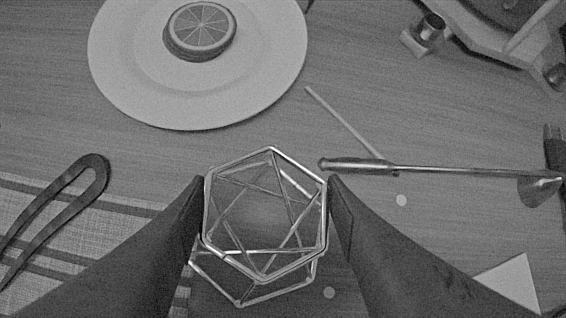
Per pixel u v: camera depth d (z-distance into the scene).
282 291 0.204
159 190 0.217
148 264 0.092
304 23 0.263
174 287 0.109
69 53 0.239
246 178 0.229
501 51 0.282
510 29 0.297
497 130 0.278
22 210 0.194
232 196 0.223
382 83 0.272
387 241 0.106
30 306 0.067
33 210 0.188
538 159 0.277
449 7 0.288
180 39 0.235
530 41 0.298
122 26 0.240
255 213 0.222
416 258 0.095
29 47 0.235
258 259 0.212
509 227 0.248
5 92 0.220
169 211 0.125
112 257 0.093
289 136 0.244
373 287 0.099
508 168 0.267
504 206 0.254
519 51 0.288
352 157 0.235
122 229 0.203
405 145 0.256
